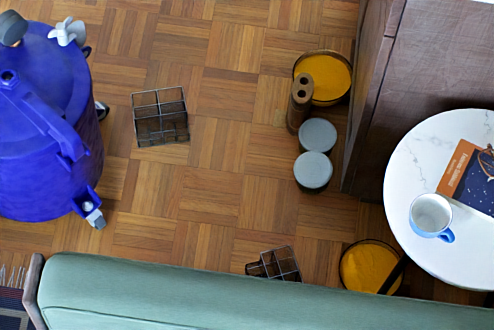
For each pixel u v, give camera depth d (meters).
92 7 2.522
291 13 2.528
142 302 1.607
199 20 2.513
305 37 2.500
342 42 2.497
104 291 1.612
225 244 2.278
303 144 2.303
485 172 1.692
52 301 1.614
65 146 1.949
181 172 2.346
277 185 2.338
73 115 1.965
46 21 2.503
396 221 1.704
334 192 2.335
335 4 2.542
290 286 1.632
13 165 1.965
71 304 1.610
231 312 1.603
